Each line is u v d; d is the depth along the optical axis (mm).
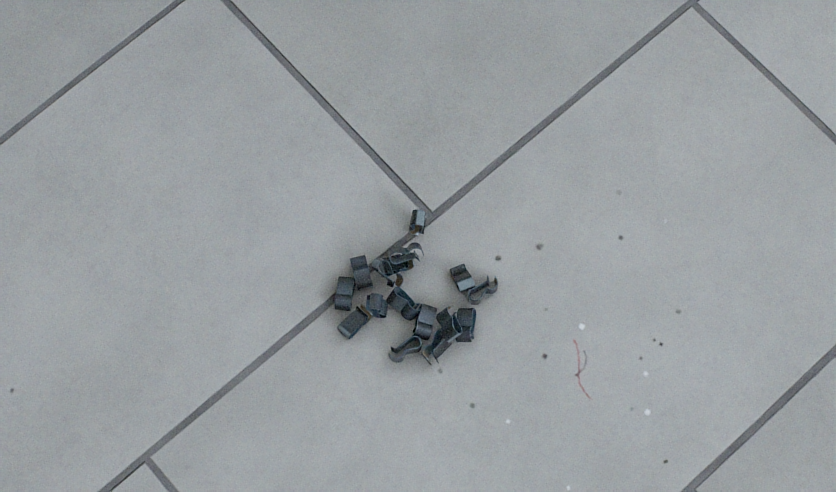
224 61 1211
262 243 1158
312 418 1112
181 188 1175
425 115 1191
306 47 1213
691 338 1126
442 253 1152
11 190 1178
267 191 1172
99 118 1197
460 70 1203
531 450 1101
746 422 1104
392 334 1132
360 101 1196
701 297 1136
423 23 1218
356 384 1120
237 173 1178
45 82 1209
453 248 1154
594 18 1216
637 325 1130
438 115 1191
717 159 1173
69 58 1215
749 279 1140
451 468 1098
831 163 1171
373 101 1196
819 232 1152
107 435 1110
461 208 1164
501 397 1114
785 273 1141
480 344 1128
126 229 1164
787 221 1155
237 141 1187
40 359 1131
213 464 1102
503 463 1098
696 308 1134
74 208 1171
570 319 1133
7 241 1163
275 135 1188
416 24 1218
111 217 1168
